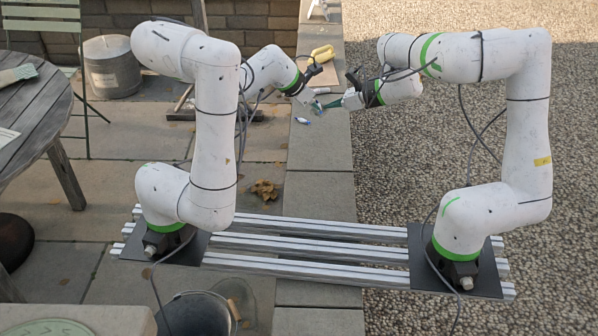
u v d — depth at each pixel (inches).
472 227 48.77
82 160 107.22
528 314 72.60
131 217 93.86
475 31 46.27
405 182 94.95
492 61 45.10
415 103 116.23
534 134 48.51
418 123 109.97
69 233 90.93
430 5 160.64
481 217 48.56
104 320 37.16
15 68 78.97
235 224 61.59
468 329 70.78
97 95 126.73
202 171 47.68
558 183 94.30
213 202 48.90
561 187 93.44
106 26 132.36
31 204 96.91
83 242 89.26
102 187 100.47
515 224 49.87
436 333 70.33
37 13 100.42
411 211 88.94
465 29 146.56
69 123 117.93
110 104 124.18
